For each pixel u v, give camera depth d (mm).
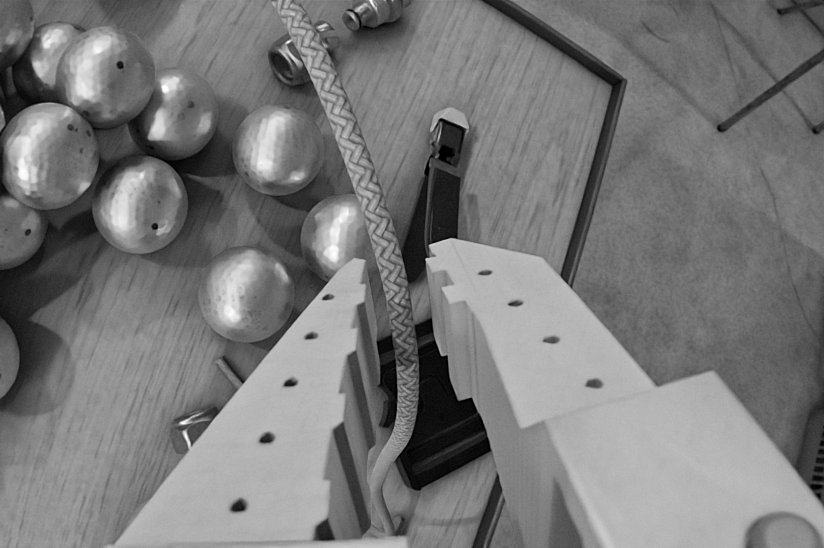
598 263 1400
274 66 320
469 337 94
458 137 349
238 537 59
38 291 267
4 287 261
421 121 356
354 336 88
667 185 1518
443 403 331
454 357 96
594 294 1386
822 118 1876
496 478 350
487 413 92
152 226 257
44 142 215
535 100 389
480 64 376
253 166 283
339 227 287
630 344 1412
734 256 1592
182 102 264
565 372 74
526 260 99
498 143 374
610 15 1517
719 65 1672
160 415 284
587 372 74
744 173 1652
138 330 285
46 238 271
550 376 74
